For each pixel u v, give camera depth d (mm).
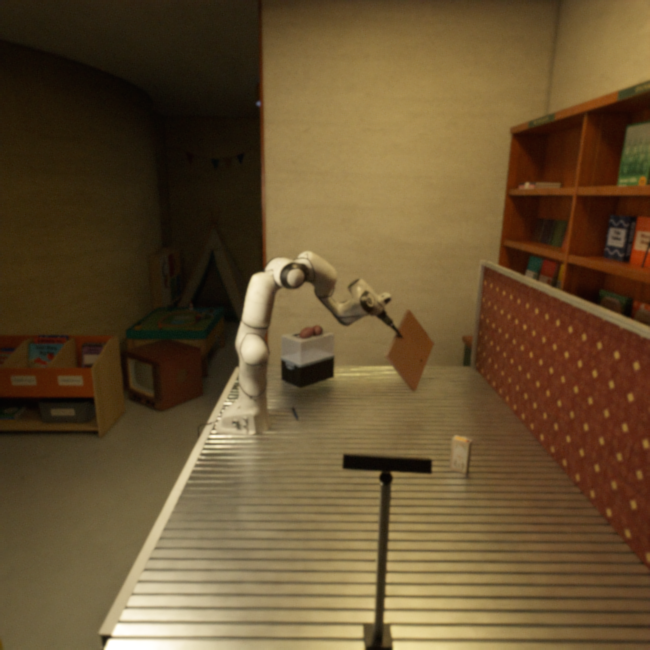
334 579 1205
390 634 1043
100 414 3543
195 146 7223
